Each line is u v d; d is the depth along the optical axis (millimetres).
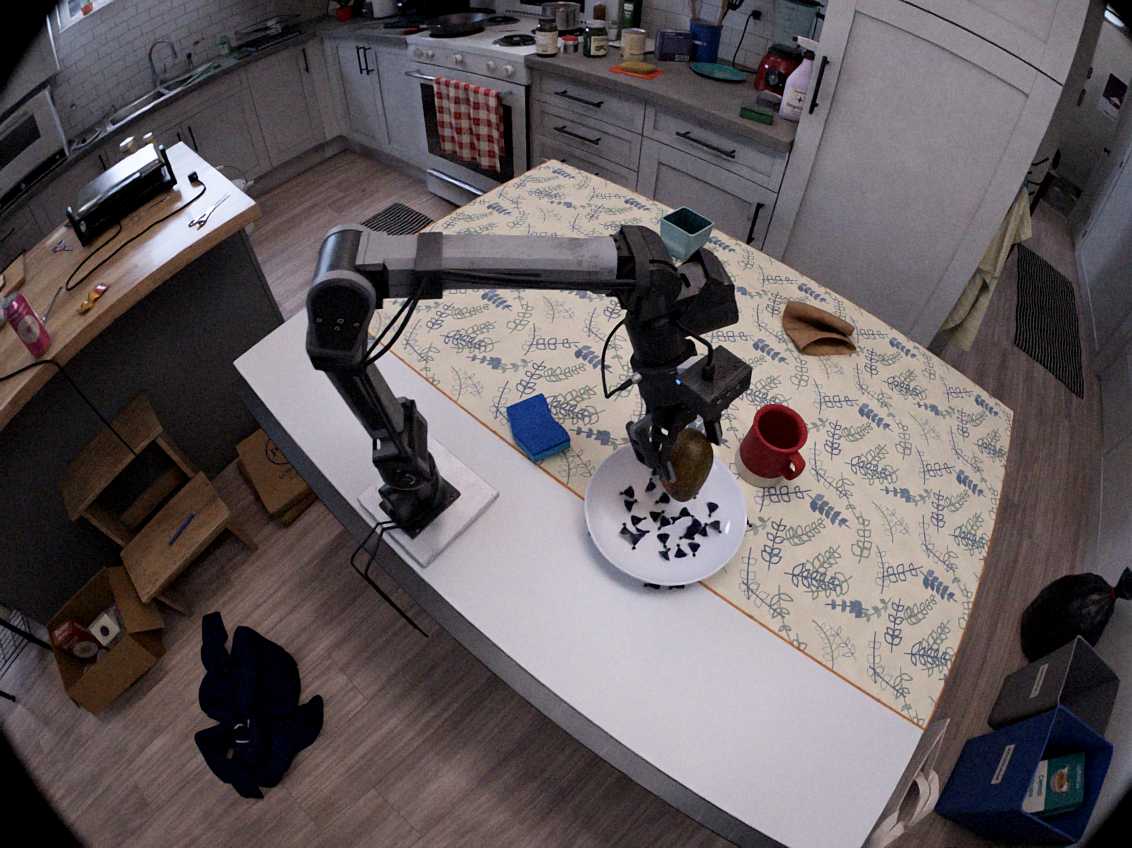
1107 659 959
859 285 1391
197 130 2056
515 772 1118
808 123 1174
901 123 1002
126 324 1032
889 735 560
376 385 537
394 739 1142
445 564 711
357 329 430
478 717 1201
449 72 1852
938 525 760
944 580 699
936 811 966
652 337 540
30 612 967
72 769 815
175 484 1362
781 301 1068
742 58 1654
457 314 1002
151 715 1039
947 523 762
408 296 438
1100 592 1005
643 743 574
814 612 679
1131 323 1773
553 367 930
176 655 1176
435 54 1830
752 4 1461
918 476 818
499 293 1041
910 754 538
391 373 911
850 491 799
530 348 955
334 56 2333
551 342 965
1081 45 746
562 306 1024
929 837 925
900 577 707
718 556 704
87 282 839
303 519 1504
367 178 2744
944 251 1129
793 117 1308
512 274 444
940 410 911
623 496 776
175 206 1007
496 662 635
